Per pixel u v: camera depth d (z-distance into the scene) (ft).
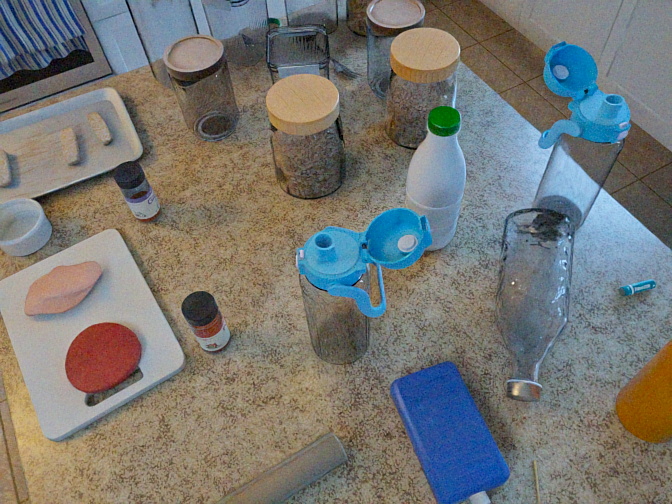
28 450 2.394
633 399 2.224
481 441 2.224
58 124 3.524
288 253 2.910
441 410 2.302
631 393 2.241
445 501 2.118
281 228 3.003
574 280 2.748
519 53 8.443
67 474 2.331
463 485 2.137
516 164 3.188
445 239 2.792
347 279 2.011
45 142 3.437
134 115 3.556
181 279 2.848
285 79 2.843
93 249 2.928
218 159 3.309
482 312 2.672
